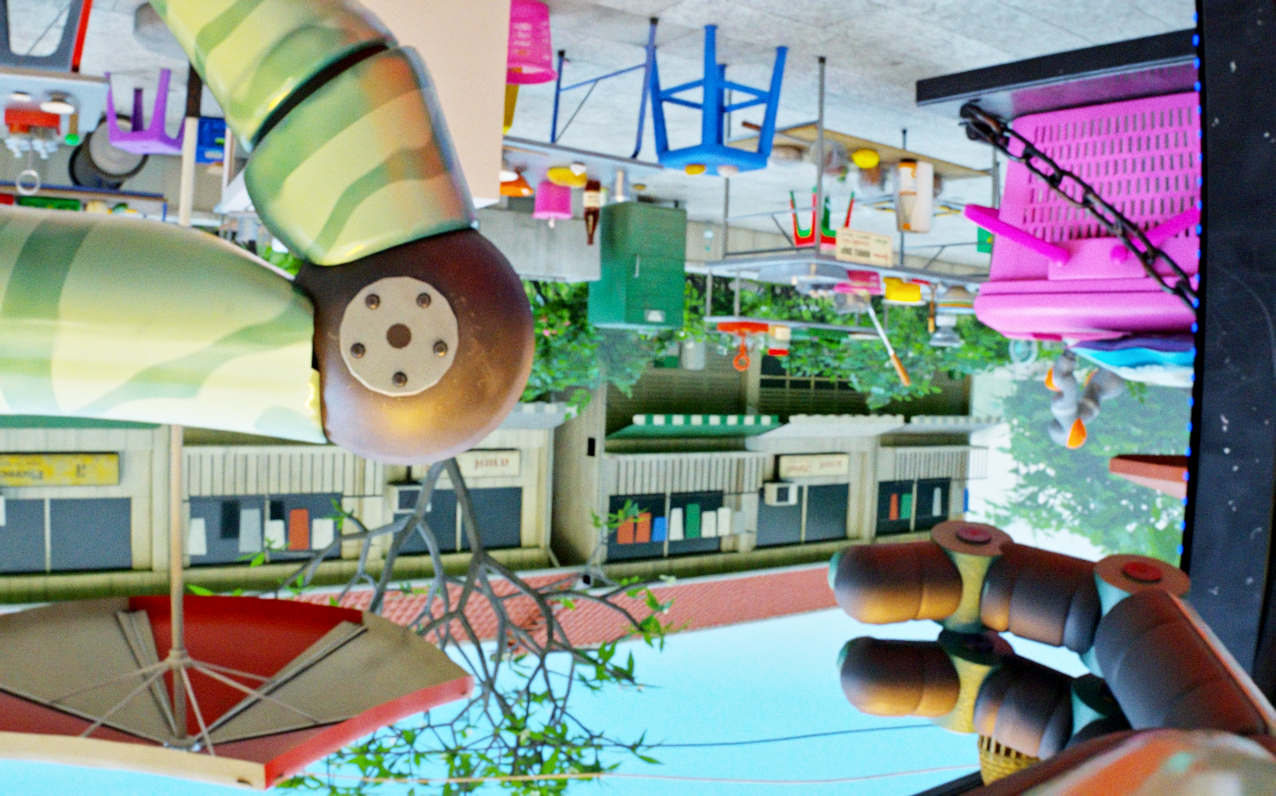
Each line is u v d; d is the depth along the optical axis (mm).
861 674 143
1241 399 649
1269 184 630
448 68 1883
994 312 934
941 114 961
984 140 962
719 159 3538
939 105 928
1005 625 140
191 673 3939
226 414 278
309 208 269
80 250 265
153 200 4991
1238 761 81
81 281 261
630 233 6991
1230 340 656
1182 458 10657
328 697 3728
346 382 269
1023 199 925
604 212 7207
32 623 3863
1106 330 860
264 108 271
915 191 4107
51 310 259
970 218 945
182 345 265
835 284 4060
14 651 3655
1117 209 783
